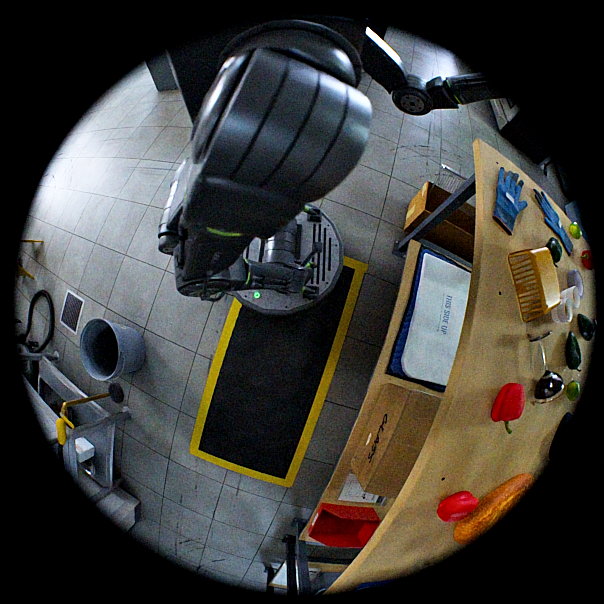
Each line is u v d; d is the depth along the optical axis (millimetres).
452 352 1083
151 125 1432
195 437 1179
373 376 1083
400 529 384
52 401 946
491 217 493
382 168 1450
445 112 1614
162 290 1276
